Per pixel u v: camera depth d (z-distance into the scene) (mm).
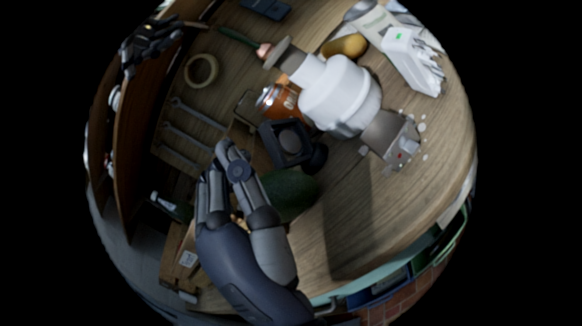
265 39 441
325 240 207
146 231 877
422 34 144
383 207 161
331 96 218
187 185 736
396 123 153
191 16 321
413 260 491
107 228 596
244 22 405
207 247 107
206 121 542
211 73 447
